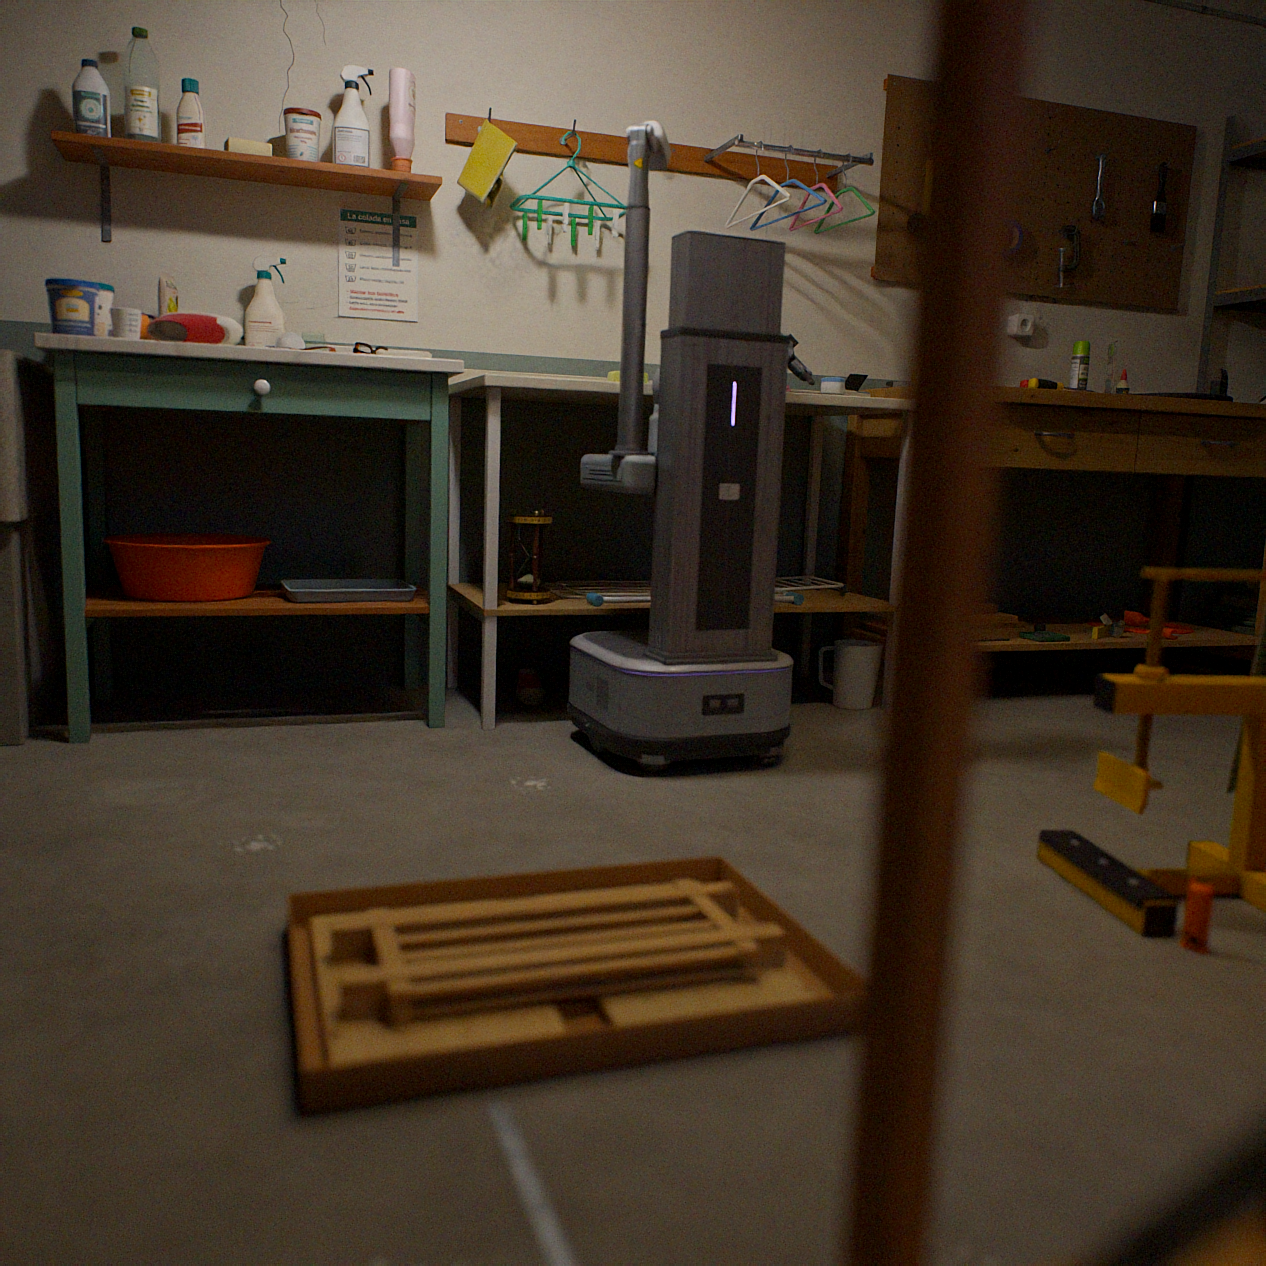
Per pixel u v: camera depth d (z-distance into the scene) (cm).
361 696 303.6
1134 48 365.6
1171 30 369.1
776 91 328.5
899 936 55.6
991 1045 130.8
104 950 146.7
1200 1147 112.3
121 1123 109.6
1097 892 175.5
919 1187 56.8
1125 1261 41.1
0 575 236.1
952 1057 127.8
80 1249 92.4
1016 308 366.5
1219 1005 142.9
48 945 147.5
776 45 326.4
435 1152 106.9
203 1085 116.7
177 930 153.5
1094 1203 103.0
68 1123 109.3
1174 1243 38.9
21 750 239.0
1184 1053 130.6
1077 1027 135.8
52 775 222.1
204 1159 104.6
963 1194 103.6
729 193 328.7
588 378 321.6
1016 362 369.7
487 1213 98.6
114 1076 117.7
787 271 338.5
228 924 156.1
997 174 49.2
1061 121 358.1
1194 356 393.1
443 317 307.8
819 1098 118.5
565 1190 102.1
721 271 225.5
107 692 288.3
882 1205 57.5
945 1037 55.8
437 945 144.7
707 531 231.5
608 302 322.1
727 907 158.0
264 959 145.8
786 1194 102.7
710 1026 125.8
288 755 242.8
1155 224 371.7
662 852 191.2
